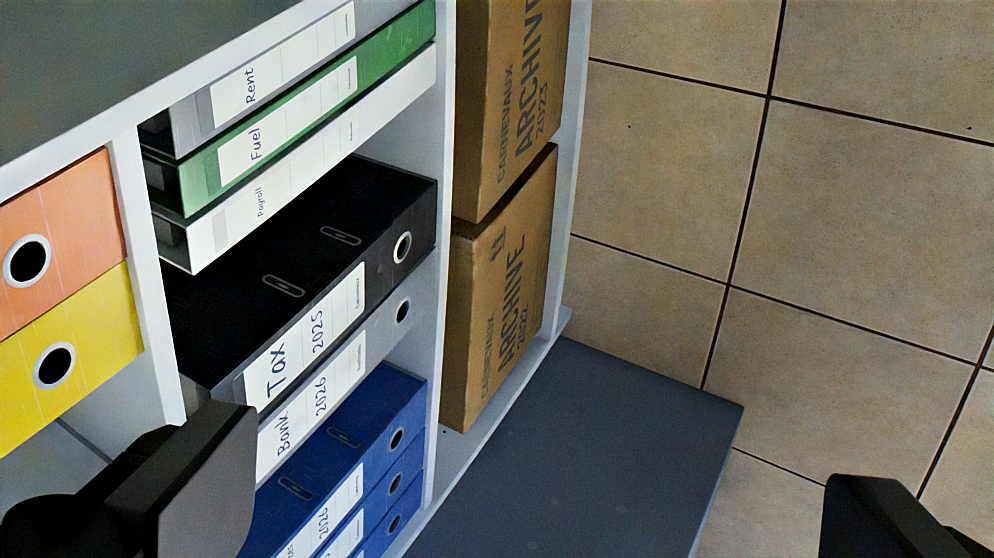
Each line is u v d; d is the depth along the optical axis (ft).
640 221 3.524
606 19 3.362
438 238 2.534
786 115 2.905
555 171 3.438
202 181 1.672
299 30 1.817
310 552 2.403
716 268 3.306
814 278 2.990
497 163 2.883
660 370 3.663
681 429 3.344
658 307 3.578
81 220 1.435
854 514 0.249
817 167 2.868
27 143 1.306
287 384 2.056
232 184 1.745
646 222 3.503
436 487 3.135
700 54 3.098
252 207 1.810
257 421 0.373
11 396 1.395
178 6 1.779
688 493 3.044
